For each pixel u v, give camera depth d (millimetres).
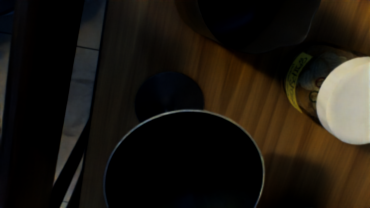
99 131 388
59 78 339
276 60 383
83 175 406
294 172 441
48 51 269
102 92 372
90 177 407
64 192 545
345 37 384
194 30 338
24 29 218
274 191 448
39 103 277
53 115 350
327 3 367
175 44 363
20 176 267
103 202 422
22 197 290
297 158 434
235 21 361
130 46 358
